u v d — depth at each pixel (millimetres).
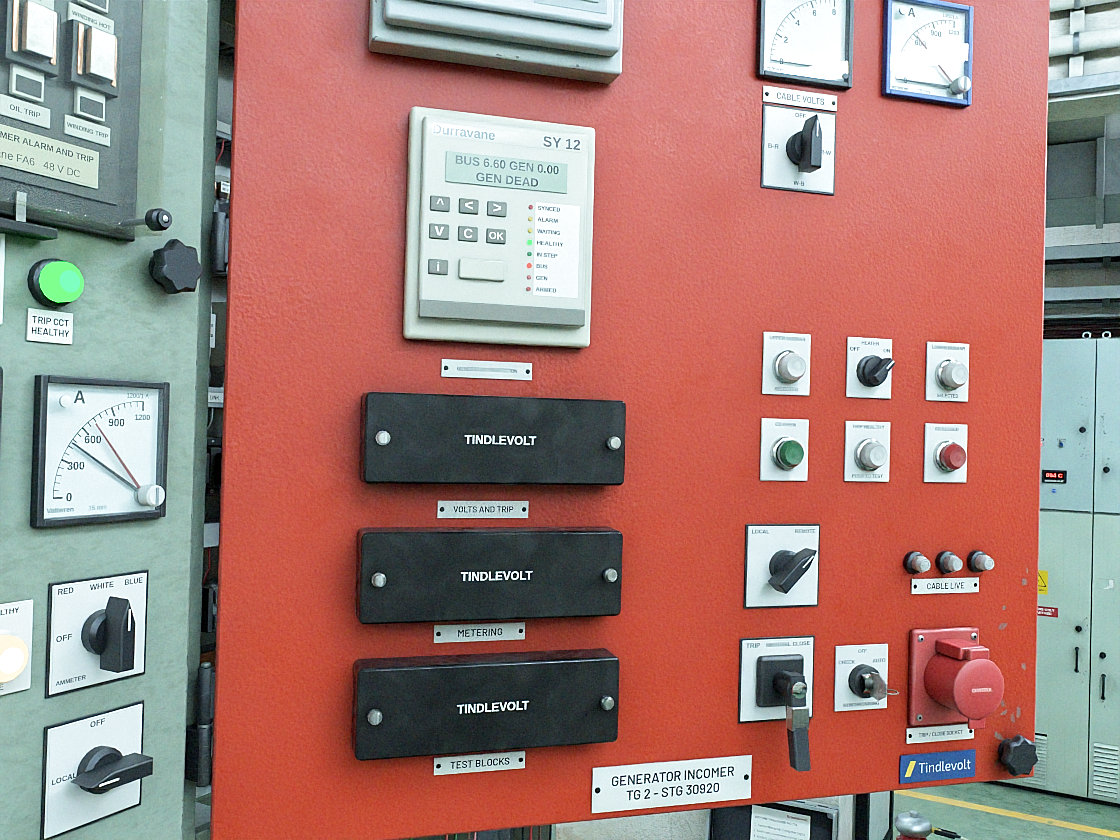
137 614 671
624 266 828
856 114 895
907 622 909
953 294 926
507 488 797
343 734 757
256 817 738
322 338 754
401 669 741
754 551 860
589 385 818
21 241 596
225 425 733
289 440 747
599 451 789
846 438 888
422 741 745
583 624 815
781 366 856
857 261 895
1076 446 4947
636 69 832
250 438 738
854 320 894
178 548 703
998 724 939
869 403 898
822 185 882
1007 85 945
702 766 845
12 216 586
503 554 765
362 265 763
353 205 761
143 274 673
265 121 742
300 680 748
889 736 903
